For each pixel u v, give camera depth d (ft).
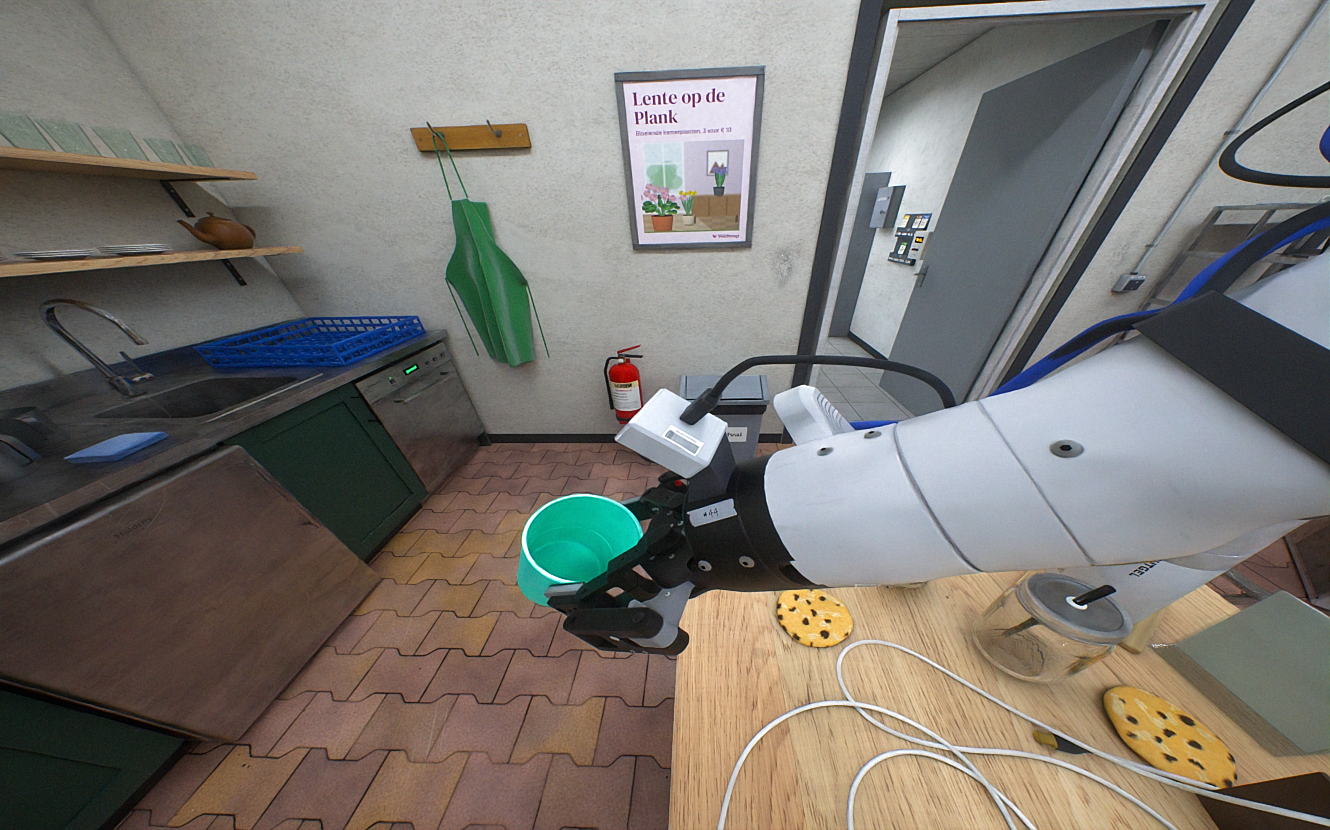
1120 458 0.301
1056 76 4.981
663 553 0.634
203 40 4.076
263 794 3.015
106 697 2.522
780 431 7.309
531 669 3.808
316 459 4.147
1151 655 1.393
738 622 1.548
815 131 4.383
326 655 3.987
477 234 4.942
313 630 3.870
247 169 4.829
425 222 5.154
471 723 3.408
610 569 0.649
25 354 3.566
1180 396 0.289
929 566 0.404
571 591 0.698
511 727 3.373
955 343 6.997
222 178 4.416
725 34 3.907
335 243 5.372
